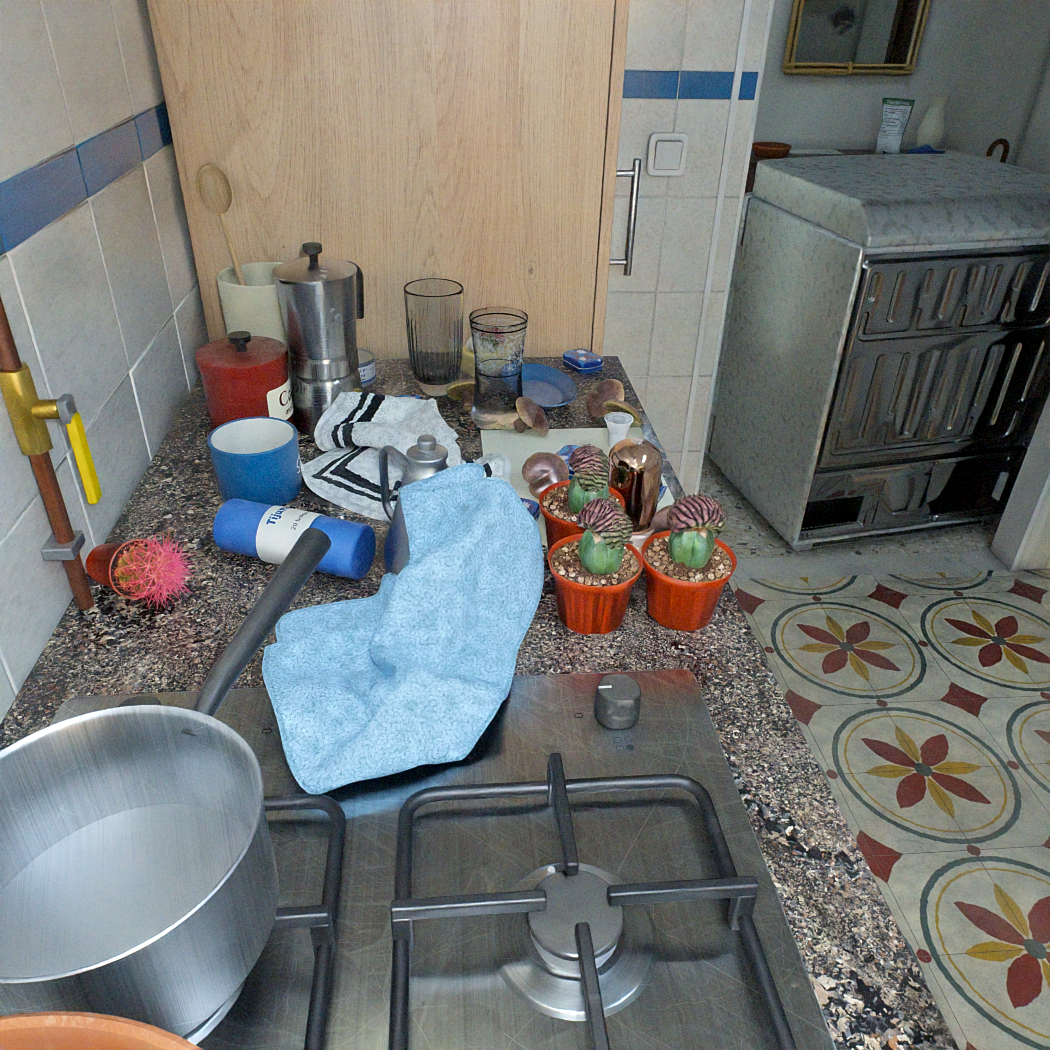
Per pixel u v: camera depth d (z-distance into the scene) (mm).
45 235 789
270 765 634
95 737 505
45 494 724
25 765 485
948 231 2090
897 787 1809
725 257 1926
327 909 493
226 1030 477
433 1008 489
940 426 2415
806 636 2217
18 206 740
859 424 2337
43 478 716
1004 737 1938
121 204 982
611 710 663
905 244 2075
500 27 1120
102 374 909
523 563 746
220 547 850
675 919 539
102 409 909
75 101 866
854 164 2465
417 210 1230
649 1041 477
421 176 1207
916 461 2478
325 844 578
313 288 989
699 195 1850
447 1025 482
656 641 772
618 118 1191
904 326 2207
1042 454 2342
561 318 1334
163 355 1110
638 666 744
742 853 580
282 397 1042
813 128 3696
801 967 515
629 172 1269
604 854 577
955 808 1767
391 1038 460
